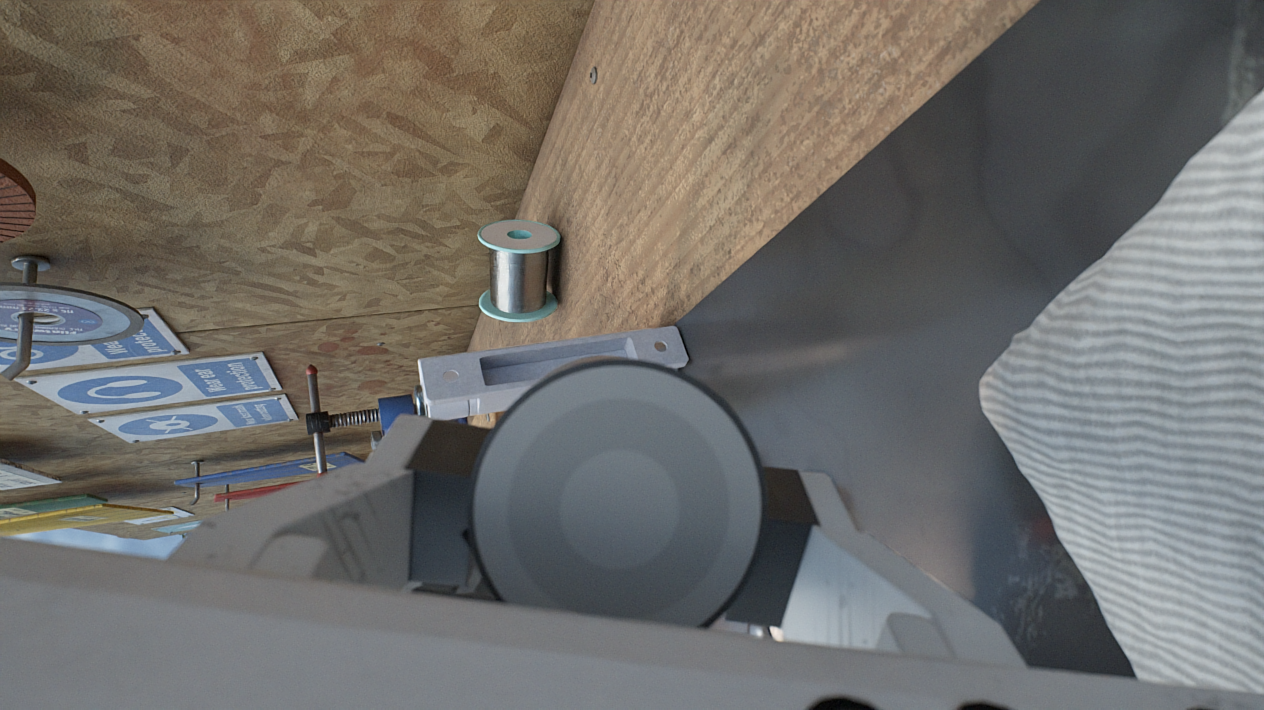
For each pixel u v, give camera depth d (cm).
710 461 8.4
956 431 15.8
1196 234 9.0
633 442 8.3
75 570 5.3
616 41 32.0
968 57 14.6
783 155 21.1
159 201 42.4
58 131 34.6
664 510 8.3
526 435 8.2
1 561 5.3
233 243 49.2
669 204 28.8
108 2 28.2
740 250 24.0
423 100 38.8
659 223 29.9
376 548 8.7
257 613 5.2
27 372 63.1
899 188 16.5
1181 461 10.4
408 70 36.2
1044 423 12.0
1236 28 10.0
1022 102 13.3
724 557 8.4
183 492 137.9
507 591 8.2
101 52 30.6
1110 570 12.1
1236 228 8.6
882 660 5.9
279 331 67.1
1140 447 10.8
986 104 14.0
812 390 20.7
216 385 77.5
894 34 16.4
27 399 69.7
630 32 30.4
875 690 5.5
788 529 9.3
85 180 38.8
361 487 8.3
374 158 43.1
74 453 93.0
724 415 8.4
